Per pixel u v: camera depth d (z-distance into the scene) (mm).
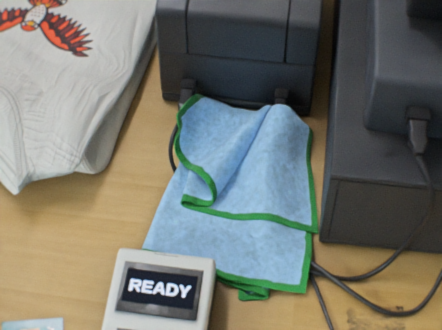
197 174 748
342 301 686
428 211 625
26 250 714
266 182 726
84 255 712
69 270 702
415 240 695
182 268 656
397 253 678
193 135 774
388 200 653
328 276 688
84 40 829
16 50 818
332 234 703
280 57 744
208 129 782
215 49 746
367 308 681
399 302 685
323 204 696
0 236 723
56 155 722
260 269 691
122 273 653
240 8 716
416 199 647
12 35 830
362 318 676
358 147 652
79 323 672
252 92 787
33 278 697
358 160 644
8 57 812
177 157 765
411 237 662
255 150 745
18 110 747
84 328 669
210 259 662
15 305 681
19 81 784
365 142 655
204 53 752
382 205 659
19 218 735
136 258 662
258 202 719
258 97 791
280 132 748
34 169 718
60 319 673
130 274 652
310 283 696
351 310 680
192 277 651
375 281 697
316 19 710
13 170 721
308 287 694
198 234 713
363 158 646
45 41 831
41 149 725
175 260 660
